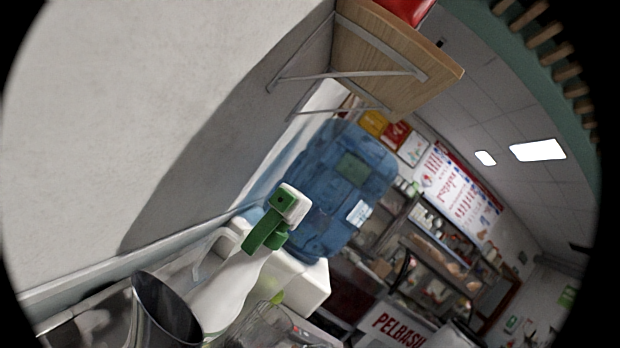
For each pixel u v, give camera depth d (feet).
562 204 7.822
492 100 7.735
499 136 9.056
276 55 0.921
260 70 0.902
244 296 0.908
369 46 1.144
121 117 0.457
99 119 0.399
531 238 13.158
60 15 0.193
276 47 0.872
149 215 0.862
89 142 0.406
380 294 7.102
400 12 0.927
